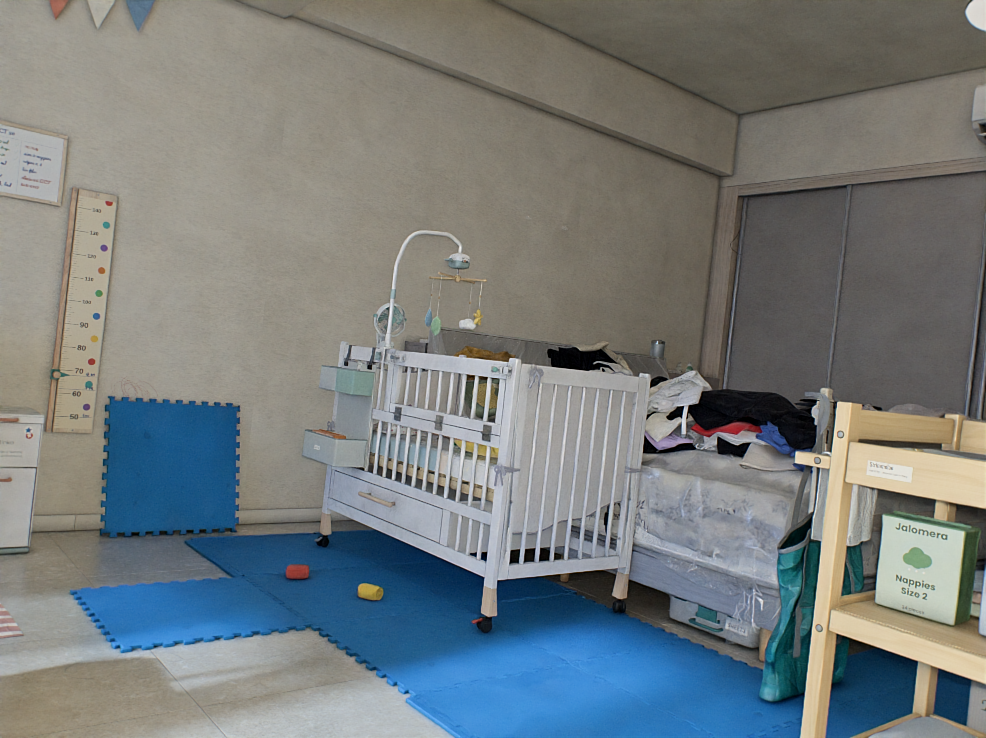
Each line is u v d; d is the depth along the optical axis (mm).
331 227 4308
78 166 3550
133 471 3691
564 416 3019
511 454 2840
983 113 4649
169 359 3843
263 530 4028
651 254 5865
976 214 4869
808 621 2542
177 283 3842
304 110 4171
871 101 5407
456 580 3467
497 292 5023
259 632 2619
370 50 4377
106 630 2475
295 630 2683
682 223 6051
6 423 3141
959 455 1783
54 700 2011
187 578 3115
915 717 2030
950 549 1691
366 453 3529
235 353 4036
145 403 3776
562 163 5279
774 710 2425
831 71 5189
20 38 3384
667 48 5113
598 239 5527
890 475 1647
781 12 4464
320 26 4181
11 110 3382
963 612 1704
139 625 2546
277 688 2222
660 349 5762
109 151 3622
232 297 4008
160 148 3753
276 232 4124
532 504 2950
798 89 5554
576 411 3055
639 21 4771
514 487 2857
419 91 4582
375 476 3470
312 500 4349
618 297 5685
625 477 3230
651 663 2712
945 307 4960
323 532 3775
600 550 3361
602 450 3155
